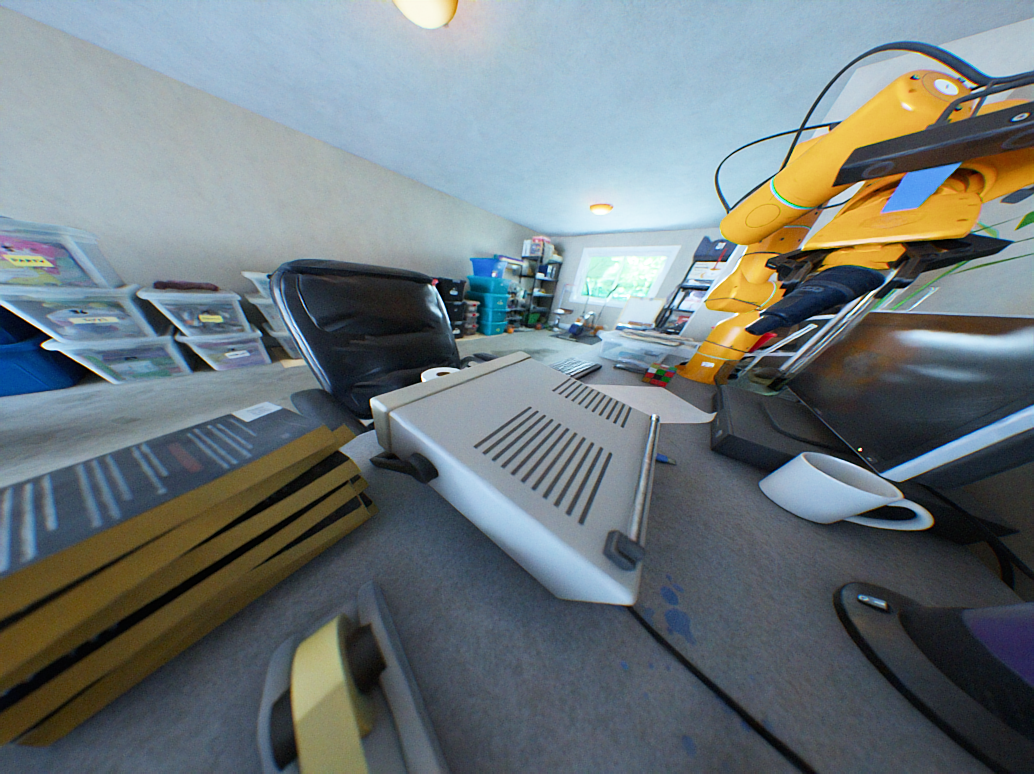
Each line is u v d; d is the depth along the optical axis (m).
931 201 0.227
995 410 0.212
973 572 0.247
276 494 0.165
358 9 0.947
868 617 0.189
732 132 1.418
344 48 1.119
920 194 0.222
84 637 0.106
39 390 1.308
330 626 0.135
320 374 0.668
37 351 1.259
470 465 0.178
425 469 0.199
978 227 0.599
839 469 0.299
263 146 1.755
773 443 0.362
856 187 1.102
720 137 1.470
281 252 2.098
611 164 1.887
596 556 0.144
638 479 0.193
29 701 0.096
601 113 1.368
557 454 0.212
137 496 0.122
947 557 0.260
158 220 1.602
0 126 1.175
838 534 0.276
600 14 0.886
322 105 1.524
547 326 5.034
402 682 0.130
